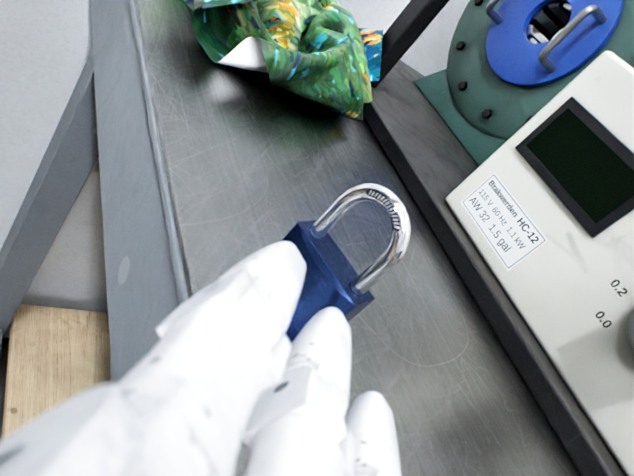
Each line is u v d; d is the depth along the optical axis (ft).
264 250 0.312
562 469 0.895
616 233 1.000
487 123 1.881
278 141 1.086
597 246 1.022
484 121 1.893
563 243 1.075
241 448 0.525
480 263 1.192
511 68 1.821
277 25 1.298
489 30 1.932
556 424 0.964
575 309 1.028
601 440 0.947
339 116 1.454
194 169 0.818
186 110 0.931
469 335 1.024
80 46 2.078
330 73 1.251
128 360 0.761
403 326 0.889
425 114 1.936
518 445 0.859
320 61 1.194
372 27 2.428
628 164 1.002
